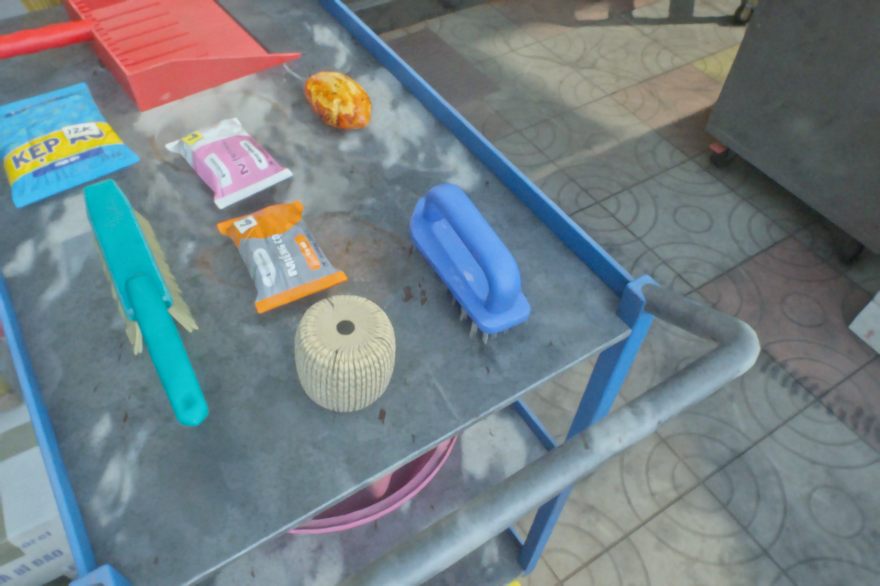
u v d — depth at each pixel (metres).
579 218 1.952
